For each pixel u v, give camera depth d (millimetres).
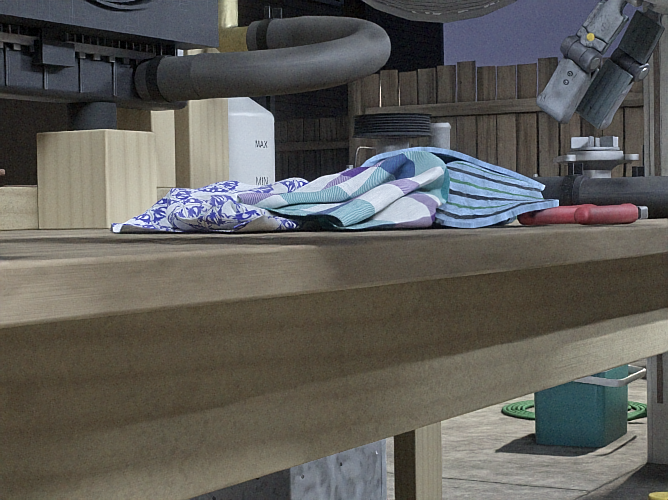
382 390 745
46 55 1172
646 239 904
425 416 788
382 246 603
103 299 446
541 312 932
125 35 1235
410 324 772
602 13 940
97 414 548
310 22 1400
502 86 9784
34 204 1260
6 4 1094
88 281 440
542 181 1363
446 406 810
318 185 964
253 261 519
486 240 694
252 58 1240
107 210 1223
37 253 496
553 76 966
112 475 556
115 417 557
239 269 511
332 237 694
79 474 539
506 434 5088
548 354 942
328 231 887
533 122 9675
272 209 878
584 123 9493
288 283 539
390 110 10180
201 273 491
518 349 899
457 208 936
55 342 528
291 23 1415
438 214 915
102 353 551
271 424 654
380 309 743
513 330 892
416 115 1869
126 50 1276
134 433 568
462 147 9950
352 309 718
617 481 4189
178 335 593
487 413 5613
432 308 795
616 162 1941
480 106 9821
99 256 450
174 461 590
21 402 512
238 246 548
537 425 4871
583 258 808
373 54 1277
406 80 10160
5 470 505
